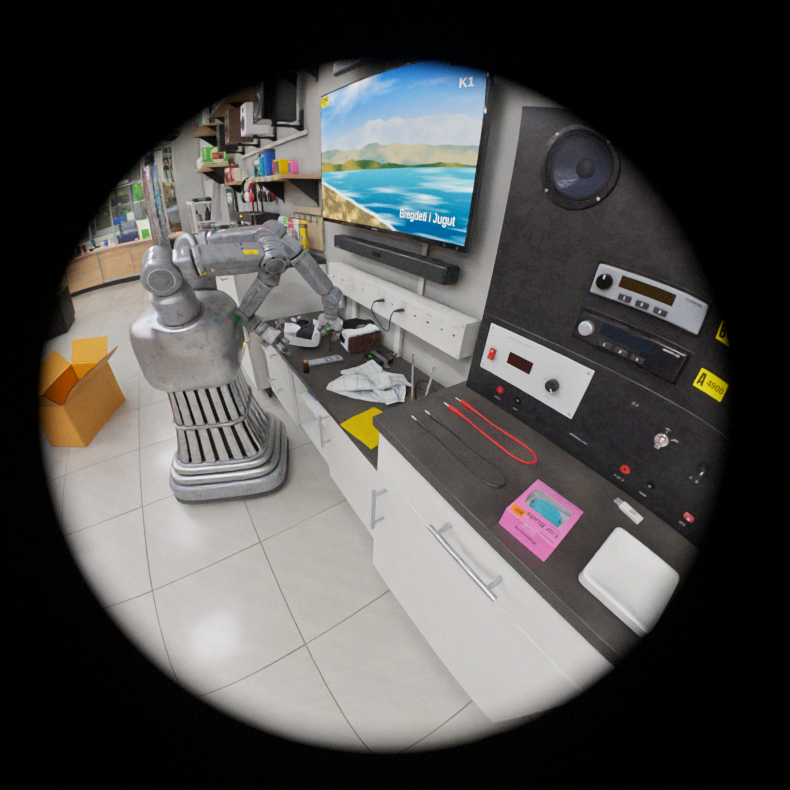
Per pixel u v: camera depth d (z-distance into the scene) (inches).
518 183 20.01
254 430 51.65
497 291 24.70
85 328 115.56
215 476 49.77
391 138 35.83
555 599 14.90
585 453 22.48
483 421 26.64
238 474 50.59
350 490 48.97
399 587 37.21
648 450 18.42
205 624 37.28
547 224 19.48
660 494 18.32
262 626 38.12
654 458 18.20
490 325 26.39
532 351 23.72
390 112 34.23
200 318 36.71
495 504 19.61
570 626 15.40
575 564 16.26
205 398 44.12
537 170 18.56
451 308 42.65
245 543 47.84
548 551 15.91
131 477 56.14
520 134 18.36
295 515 52.87
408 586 34.46
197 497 50.43
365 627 39.15
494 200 32.11
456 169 30.14
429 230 36.32
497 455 23.30
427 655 36.58
